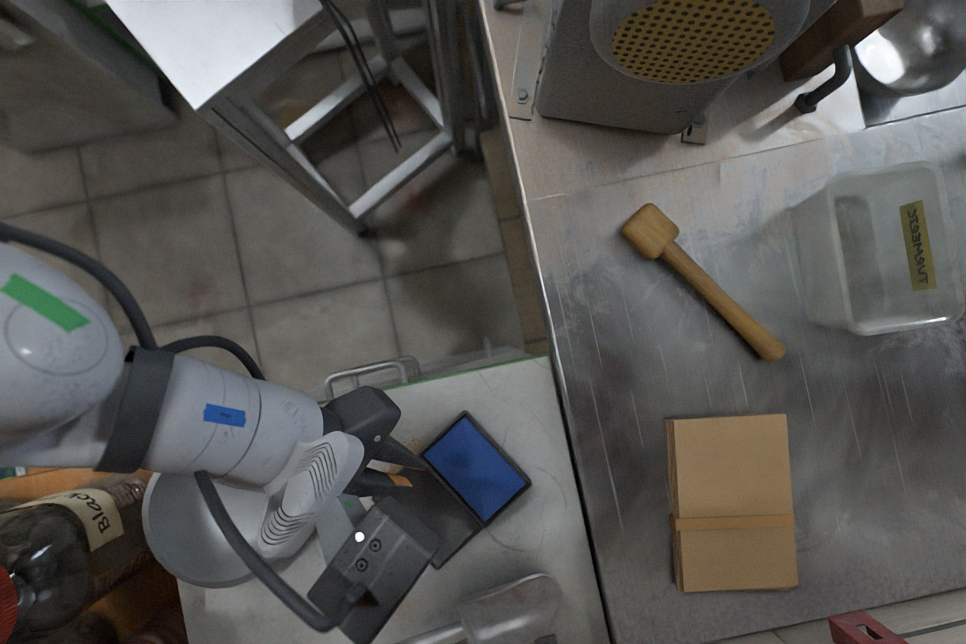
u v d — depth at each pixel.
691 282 0.537
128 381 0.263
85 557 0.542
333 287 1.457
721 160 0.559
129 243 1.464
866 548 0.543
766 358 0.535
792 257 0.554
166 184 1.473
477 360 0.890
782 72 0.559
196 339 0.310
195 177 1.470
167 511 0.535
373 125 1.474
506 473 0.552
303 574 0.563
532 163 0.559
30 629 0.503
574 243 0.555
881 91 0.636
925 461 0.546
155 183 1.470
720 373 0.550
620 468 0.547
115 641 0.672
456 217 1.464
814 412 0.548
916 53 0.673
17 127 1.337
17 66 1.115
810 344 0.551
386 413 0.400
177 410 0.277
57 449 0.266
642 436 0.548
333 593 0.286
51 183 1.470
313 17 0.629
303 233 1.463
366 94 1.477
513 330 1.452
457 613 0.561
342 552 0.289
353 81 1.335
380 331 1.453
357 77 1.336
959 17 0.635
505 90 0.562
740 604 0.541
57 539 0.519
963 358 0.550
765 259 0.554
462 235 1.462
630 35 0.327
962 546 0.543
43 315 0.218
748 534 0.527
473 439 0.553
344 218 1.276
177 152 1.473
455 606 0.562
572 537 0.564
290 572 0.563
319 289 1.457
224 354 1.452
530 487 0.566
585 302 0.553
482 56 0.906
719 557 0.527
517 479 0.551
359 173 1.469
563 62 0.436
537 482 0.566
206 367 0.305
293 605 0.244
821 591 0.542
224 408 0.298
